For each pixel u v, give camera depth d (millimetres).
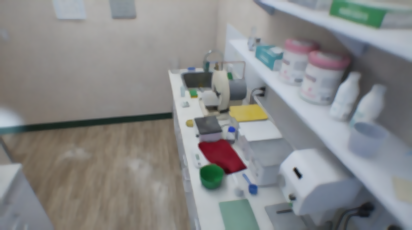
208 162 1352
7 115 2866
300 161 881
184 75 2440
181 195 2267
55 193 2251
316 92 899
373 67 828
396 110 761
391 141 741
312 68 879
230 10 2250
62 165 2553
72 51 2616
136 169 2531
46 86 2769
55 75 2721
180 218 2066
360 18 650
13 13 2319
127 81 2932
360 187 852
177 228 1989
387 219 819
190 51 2882
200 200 1159
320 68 853
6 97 2747
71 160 2619
